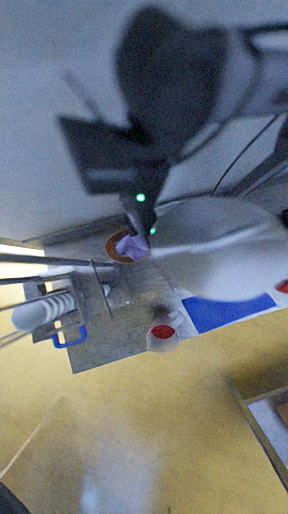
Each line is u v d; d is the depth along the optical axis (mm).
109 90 195
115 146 102
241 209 163
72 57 159
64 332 462
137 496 903
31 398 1070
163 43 66
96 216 535
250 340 1142
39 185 320
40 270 1367
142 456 957
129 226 317
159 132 98
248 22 170
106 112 219
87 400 1056
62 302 272
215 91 85
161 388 1065
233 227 154
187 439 976
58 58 157
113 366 1116
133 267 520
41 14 131
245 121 306
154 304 480
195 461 943
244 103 107
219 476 919
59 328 285
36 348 1169
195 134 110
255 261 143
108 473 938
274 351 1114
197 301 476
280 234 154
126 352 440
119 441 983
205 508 879
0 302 1288
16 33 136
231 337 1152
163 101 80
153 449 966
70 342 278
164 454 957
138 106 91
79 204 432
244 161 453
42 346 1172
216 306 470
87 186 128
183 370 1095
